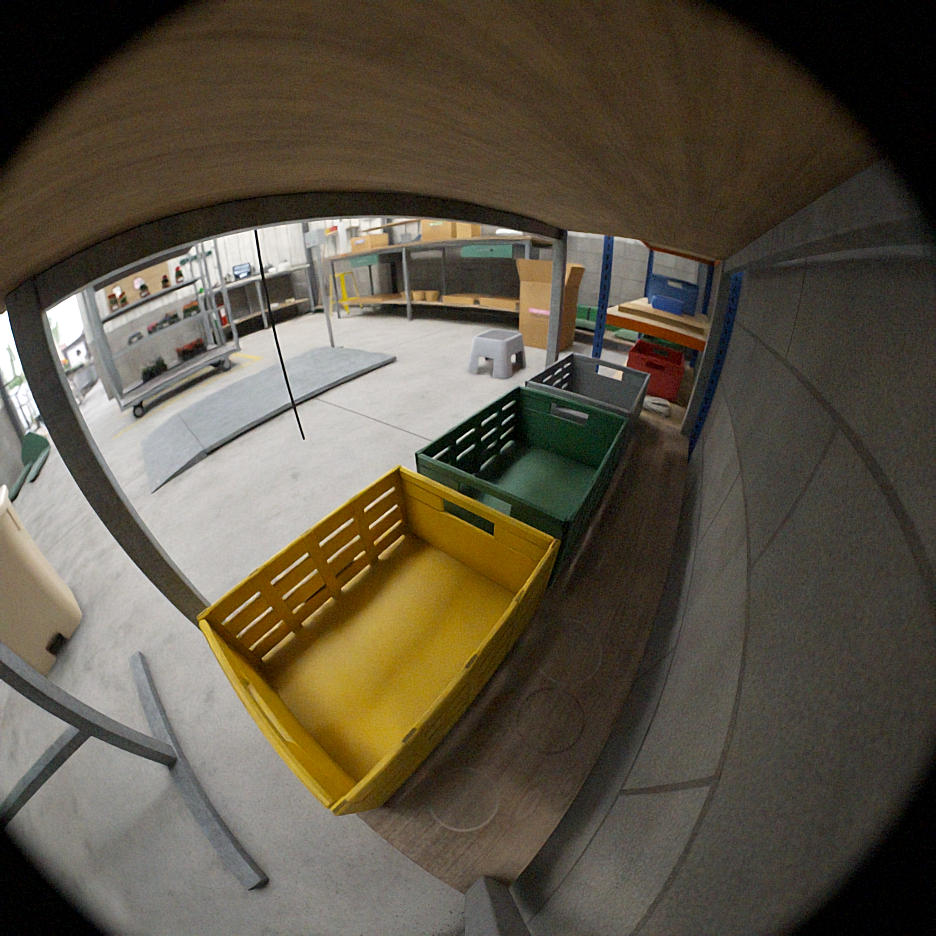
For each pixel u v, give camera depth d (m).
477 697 0.410
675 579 0.635
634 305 1.115
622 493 0.729
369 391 1.769
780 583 0.199
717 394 0.824
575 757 0.328
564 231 0.813
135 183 0.080
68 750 0.163
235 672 0.282
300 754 0.244
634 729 0.378
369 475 1.155
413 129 0.151
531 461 0.825
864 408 0.107
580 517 0.499
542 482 0.758
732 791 0.107
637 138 0.120
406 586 0.555
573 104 0.096
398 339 2.708
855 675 0.062
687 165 0.134
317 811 0.387
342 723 0.372
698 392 0.835
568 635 0.475
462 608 0.518
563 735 0.355
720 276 0.592
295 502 1.057
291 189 0.249
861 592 0.084
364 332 3.091
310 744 0.308
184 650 0.616
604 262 0.884
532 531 0.426
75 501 1.147
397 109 0.115
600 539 0.624
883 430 0.082
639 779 0.252
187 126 0.057
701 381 0.810
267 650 0.438
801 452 0.221
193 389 2.347
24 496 1.286
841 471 0.138
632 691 0.511
